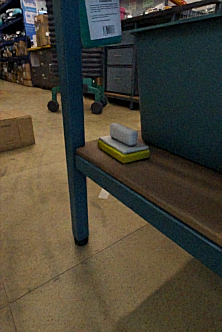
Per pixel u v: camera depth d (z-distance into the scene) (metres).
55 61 2.032
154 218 0.285
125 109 2.339
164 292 0.451
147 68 0.394
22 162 1.043
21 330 0.384
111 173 0.351
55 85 3.595
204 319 0.405
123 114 2.097
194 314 0.413
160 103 0.397
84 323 0.395
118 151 0.377
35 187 0.831
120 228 0.628
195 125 0.349
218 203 0.267
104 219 0.664
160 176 0.330
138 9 2.760
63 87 0.390
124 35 2.156
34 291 0.450
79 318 0.403
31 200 0.751
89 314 0.410
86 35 0.458
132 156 0.370
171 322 0.399
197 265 0.514
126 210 0.707
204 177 0.329
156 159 0.390
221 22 0.269
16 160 1.063
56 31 0.357
